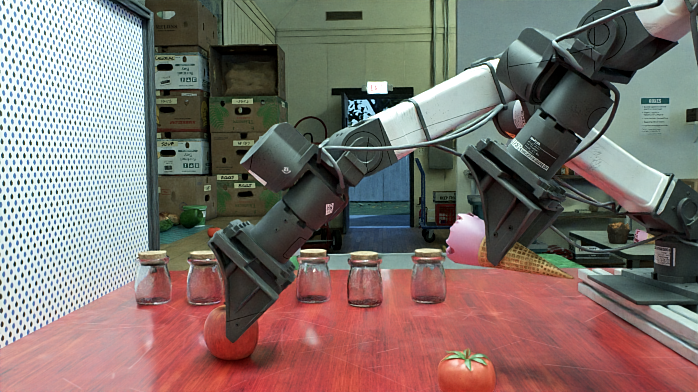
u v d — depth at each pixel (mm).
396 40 10273
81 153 1085
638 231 2529
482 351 805
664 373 716
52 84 988
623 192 898
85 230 1098
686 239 934
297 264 2059
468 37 6165
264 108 3753
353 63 10345
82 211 1087
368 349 819
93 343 861
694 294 868
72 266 1049
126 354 810
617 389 668
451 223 8449
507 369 736
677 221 913
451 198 8444
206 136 3904
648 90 6110
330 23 10326
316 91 10402
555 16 6113
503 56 716
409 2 10243
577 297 1109
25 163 908
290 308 1051
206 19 3918
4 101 857
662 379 697
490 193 701
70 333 912
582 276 1133
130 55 1314
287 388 682
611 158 884
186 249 2383
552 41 659
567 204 6212
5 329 854
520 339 857
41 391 682
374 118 776
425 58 10282
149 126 1398
